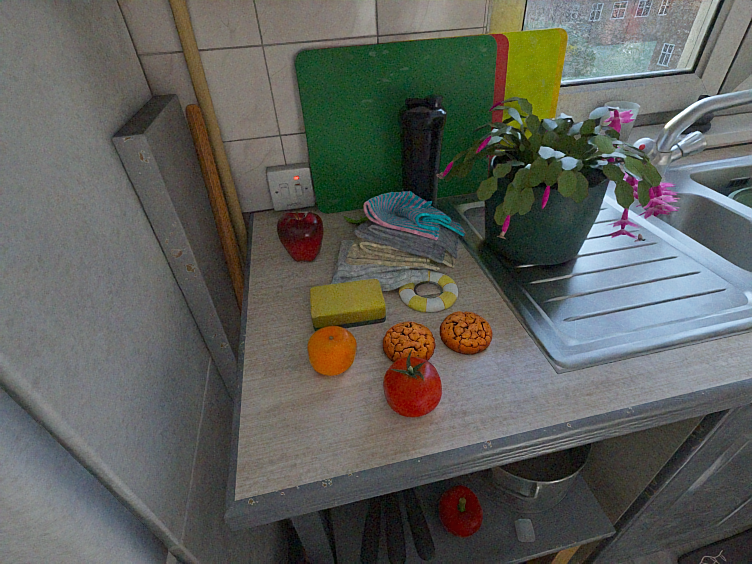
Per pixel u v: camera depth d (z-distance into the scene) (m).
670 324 0.531
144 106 0.572
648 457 0.681
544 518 0.767
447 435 0.422
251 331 0.561
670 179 0.877
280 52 0.683
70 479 0.305
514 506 0.762
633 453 0.715
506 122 0.713
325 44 0.690
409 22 0.696
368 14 0.676
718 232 0.793
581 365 0.485
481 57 0.738
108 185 0.442
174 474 0.484
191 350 0.615
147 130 0.480
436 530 0.759
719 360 0.483
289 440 0.426
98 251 0.399
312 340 0.480
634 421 0.437
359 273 0.626
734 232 0.764
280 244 0.742
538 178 0.514
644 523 0.774
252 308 0.600
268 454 0.414
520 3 0.784
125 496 0.384
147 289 0.496
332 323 0.546
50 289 0.319
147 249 0.516
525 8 0.805
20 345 0.279
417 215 0.659
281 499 0.380
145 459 0.422
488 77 0.758
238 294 0.736
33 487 0.270
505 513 0.777
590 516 0.766
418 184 0.735
